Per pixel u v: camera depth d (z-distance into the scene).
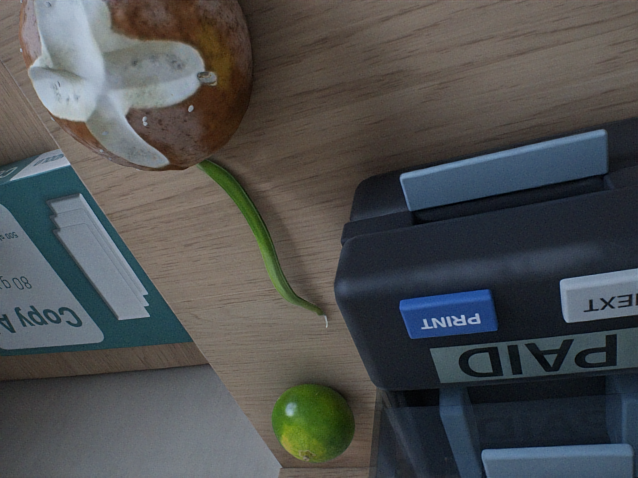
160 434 0.555
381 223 0.193
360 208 0.205
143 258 0.302
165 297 0.321
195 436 0.534
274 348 0.332
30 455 0.601
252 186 0.253
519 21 0.184
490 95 0.203
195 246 0.287
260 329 0.323
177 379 0.621
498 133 0.212
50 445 0.603
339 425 0.319
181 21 0.161
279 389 0.360
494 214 0.169
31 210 0.420
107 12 0.154
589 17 0.179
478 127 0.212
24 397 0.706
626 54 0.184
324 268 0.279
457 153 0.221
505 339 0.165
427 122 0.215
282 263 0.283
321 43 0.203
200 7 0.163
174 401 0.590
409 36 0.195
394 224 0.189
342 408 0.324
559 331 0.158
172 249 0.292
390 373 0.187
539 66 0.193
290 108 0.223
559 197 0.176
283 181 0.248
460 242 0.163
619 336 0.154
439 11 0.188
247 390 0.369
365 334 0.176
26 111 0.421
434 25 0.191
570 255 0.143
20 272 0.476
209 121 0.182
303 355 0.331
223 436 0.521
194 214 0.273
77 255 0.444
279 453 0.417
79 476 0.545
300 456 0.326
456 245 0.163
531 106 0.203
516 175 0.173
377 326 0.172
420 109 0.212
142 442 0.554
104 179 0.269
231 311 0.317
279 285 0.281
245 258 0.286
